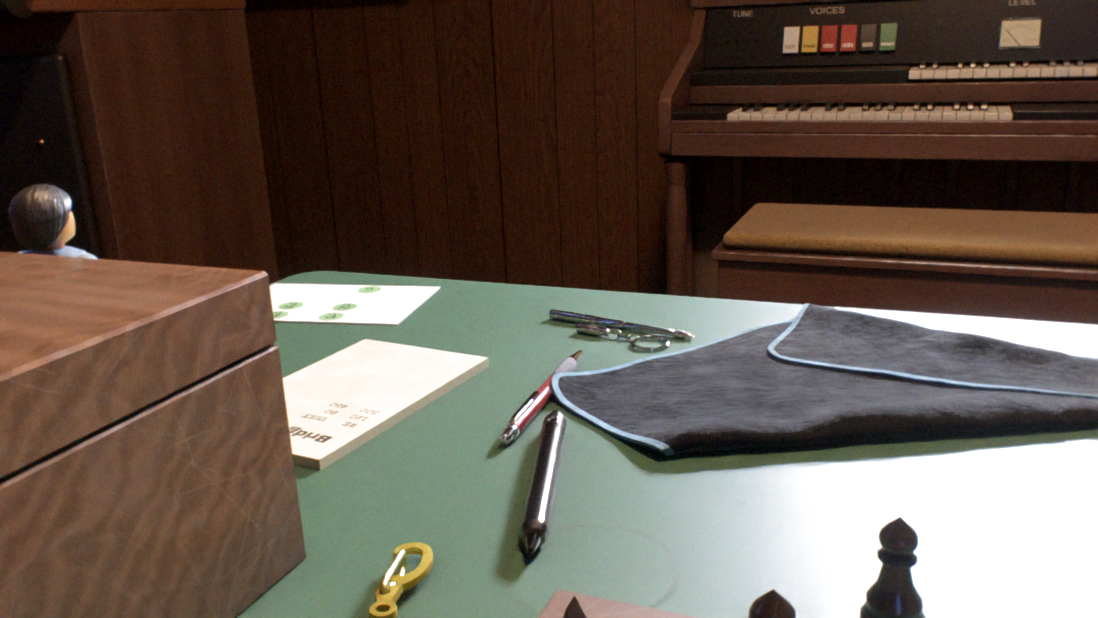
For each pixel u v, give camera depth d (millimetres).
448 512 431
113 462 300
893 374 551
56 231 434
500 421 527
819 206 1788
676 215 1999
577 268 2813
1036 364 551
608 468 466
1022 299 1453
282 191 3148
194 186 1856
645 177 2653
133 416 308
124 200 1701
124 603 308
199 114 1855
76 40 1598
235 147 1955
